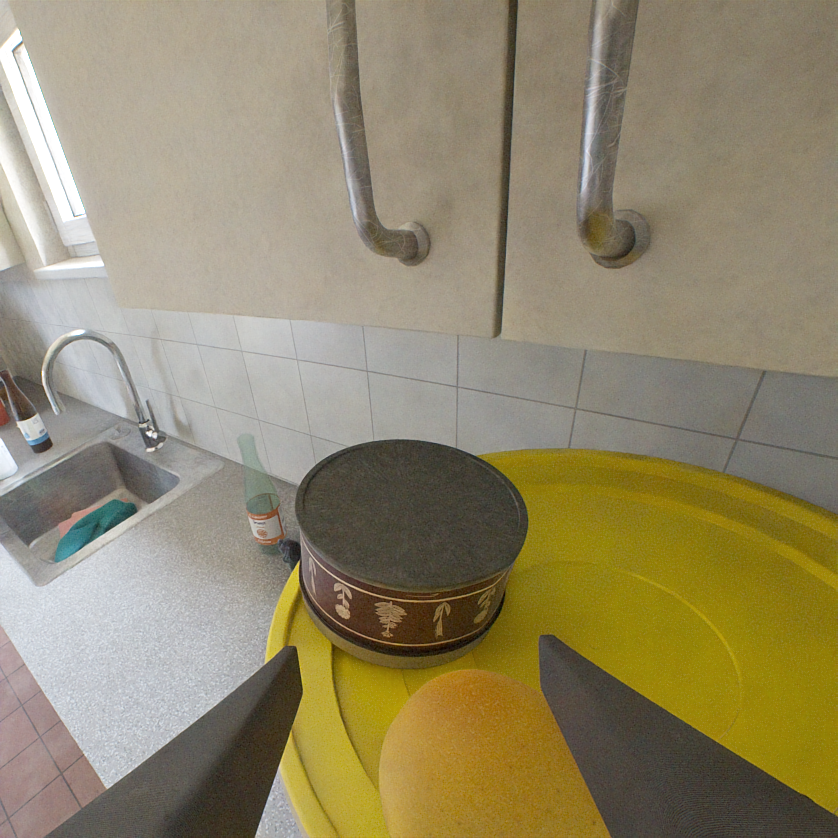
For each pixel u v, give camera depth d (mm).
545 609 247
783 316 154
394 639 218
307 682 237
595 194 142
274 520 840
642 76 147
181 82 280
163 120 308
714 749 66
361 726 220
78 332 1087
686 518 275
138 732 656
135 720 672
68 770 1611
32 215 1319
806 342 153
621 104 128
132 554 978
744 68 131
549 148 176
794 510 247
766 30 124
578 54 155
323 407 854
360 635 226
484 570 193
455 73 183
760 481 443
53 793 1555
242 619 782
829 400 377
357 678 240
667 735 71
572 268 193
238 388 1011
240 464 1172
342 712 228
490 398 610
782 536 242
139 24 277
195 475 1170
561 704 103
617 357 478
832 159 128
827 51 119
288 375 874
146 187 358
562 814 120
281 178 270
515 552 198
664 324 180
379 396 746
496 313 227
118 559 975
